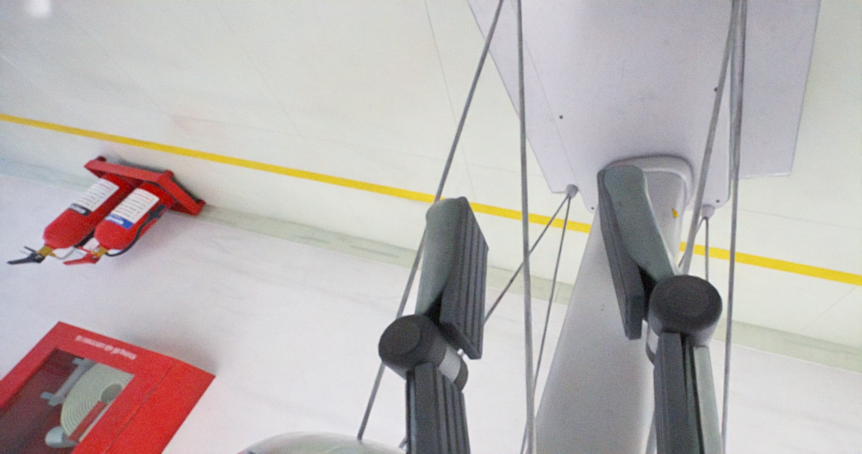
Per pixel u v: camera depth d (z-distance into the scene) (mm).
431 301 99
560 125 737
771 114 671
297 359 1547
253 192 1762
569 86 666
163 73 1269
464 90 993
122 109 1510
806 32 562
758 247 1151
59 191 2138
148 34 1145
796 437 1292
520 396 1418
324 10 921
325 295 1689
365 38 951
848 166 870
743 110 679
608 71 626
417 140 1189
